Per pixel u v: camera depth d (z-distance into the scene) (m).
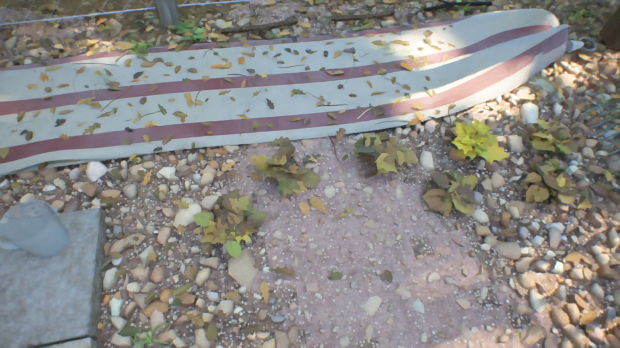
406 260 0.915
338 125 1.149
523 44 1.285
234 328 0.821
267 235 0.946
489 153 1.056
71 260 0.846
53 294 0.802
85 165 1.054
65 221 0.900
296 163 1.019
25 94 1.173
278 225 0.959
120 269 0.869
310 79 1.261
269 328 0.830
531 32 1.361
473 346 0.809
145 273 0.879
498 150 1.049
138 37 1.368
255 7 1.510
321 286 0.872
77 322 0.772
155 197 1.012
